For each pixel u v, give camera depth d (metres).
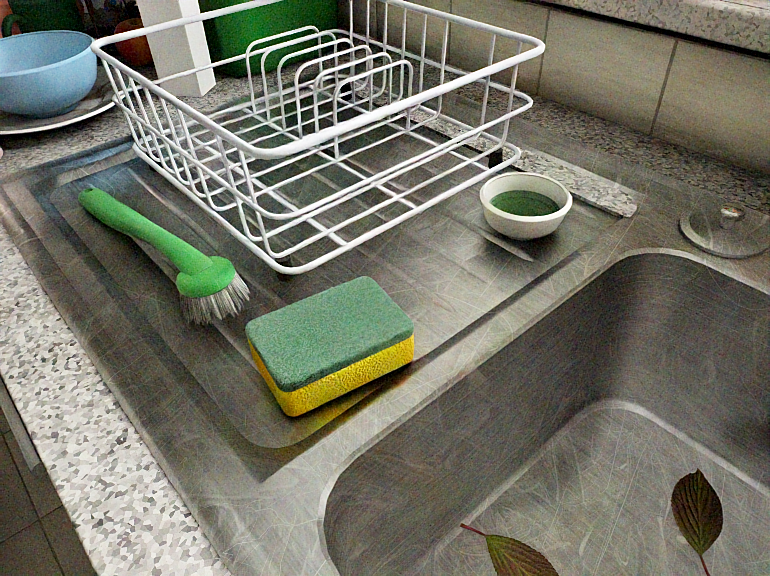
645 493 0.495
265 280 0.466
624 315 0.509
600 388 0.558
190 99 0.736
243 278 0.469
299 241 0.505
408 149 0.625
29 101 0.645
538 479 0.509
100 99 0.729
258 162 0.614
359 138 0.648
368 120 0.396
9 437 1.455
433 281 0.458
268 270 0.475
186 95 0.743
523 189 0.513
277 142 0.647
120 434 0.353
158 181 0.590
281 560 0.290
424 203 0.495
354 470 0.340
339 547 0.343
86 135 0.667
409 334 0.373
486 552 0.462
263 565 0.287
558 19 0.647
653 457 0.521
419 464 0.391
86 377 0.389
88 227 0.531
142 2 0.676
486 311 0.431
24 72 0.621
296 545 0.295
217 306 0.416
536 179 0.506
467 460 0.439
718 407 0.499
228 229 0.477
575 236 0.497
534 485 0.505
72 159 0.618
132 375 0.385
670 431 0.541
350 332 0.370
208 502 0.313
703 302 0.472
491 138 0.584
